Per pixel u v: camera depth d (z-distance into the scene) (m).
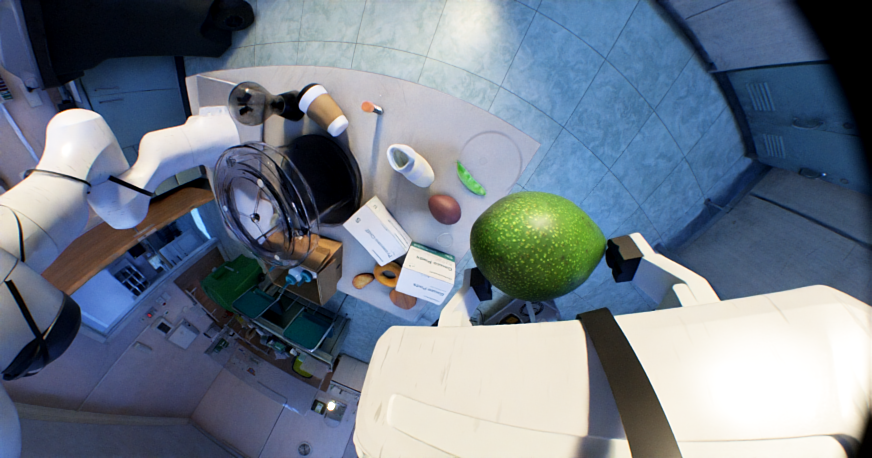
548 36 0.269
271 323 1.956
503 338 0.059
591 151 0.517
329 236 0.525
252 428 2.523
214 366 2.747
